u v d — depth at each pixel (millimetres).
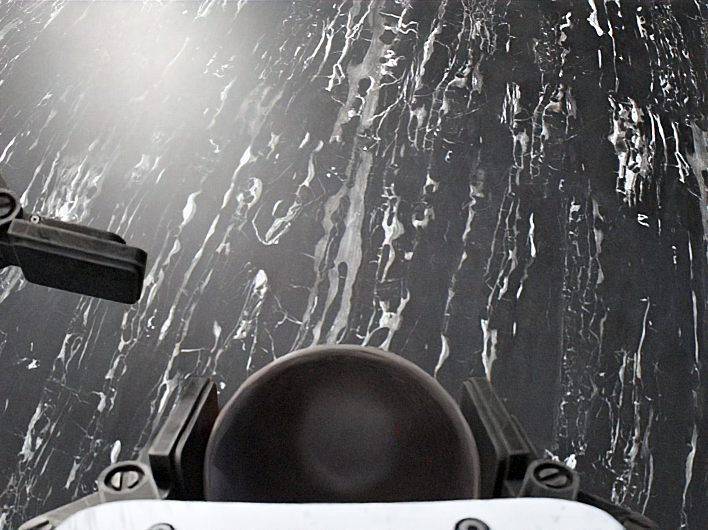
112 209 299
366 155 322
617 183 321
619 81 368
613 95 360
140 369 255
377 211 303
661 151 337
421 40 376
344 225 298
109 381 251
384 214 302
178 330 266
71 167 313
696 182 326
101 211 298
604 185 320
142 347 261
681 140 344
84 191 304
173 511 72
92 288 145
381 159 321
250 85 348
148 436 240
